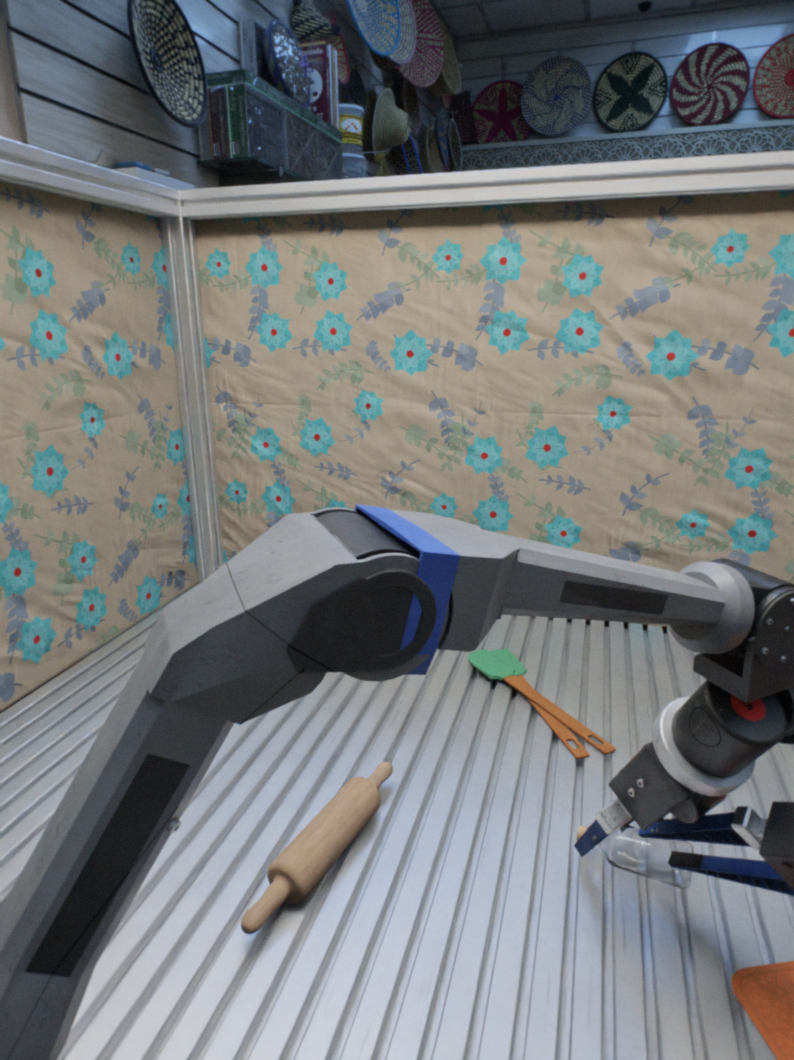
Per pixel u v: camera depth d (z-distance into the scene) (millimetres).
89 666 1008
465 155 4526
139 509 1131
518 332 1053
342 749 827
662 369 1011
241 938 561
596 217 976
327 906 591
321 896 616
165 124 1821
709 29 4004
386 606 283
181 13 1730
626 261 982
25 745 822
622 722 859
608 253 985
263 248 1127
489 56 4389
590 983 522
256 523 1289
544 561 336
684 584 382
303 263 1116
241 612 273
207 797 727
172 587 1240
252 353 1188
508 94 4400
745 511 1037
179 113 1732
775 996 510
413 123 3585
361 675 289
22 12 1378
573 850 668
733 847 655
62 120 1497
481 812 709
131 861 290
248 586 290
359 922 575
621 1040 480
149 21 1669
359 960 541
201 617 286
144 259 1091
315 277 1117
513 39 4321
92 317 991
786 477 1007
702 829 507
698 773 468
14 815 702
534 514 1131
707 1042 479
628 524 1093
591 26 4185
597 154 4297
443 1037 483
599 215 974
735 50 3967
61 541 969
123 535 1097
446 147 4012
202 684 275
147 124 1755
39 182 833
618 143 4245
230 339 1192
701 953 546
